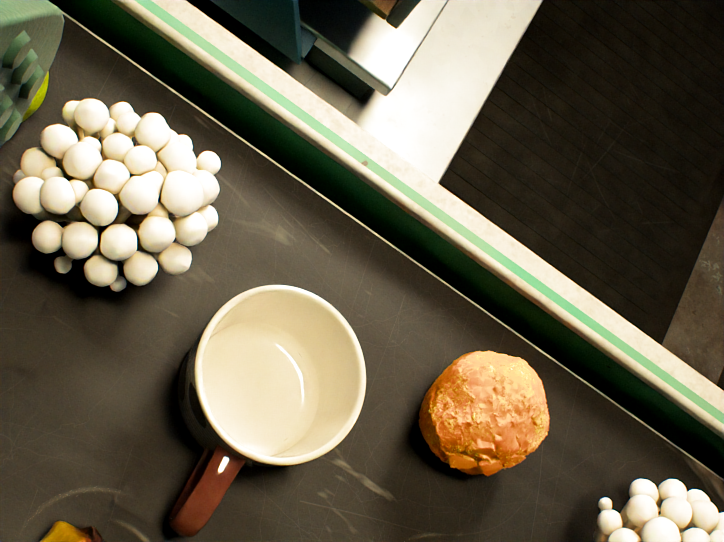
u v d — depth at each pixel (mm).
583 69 1770
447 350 643
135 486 554
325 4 912
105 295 574
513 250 638
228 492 571
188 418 550
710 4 1922
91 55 607
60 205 505
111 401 560
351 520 593
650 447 680
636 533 625
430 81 1010
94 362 562
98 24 625
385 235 669
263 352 592
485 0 1060
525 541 629
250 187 623
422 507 611
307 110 611
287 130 619
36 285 562
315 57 949
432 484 617
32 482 535
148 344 576
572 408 666
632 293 1687
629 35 1829
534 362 664
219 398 575
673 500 592
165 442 565
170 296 587
